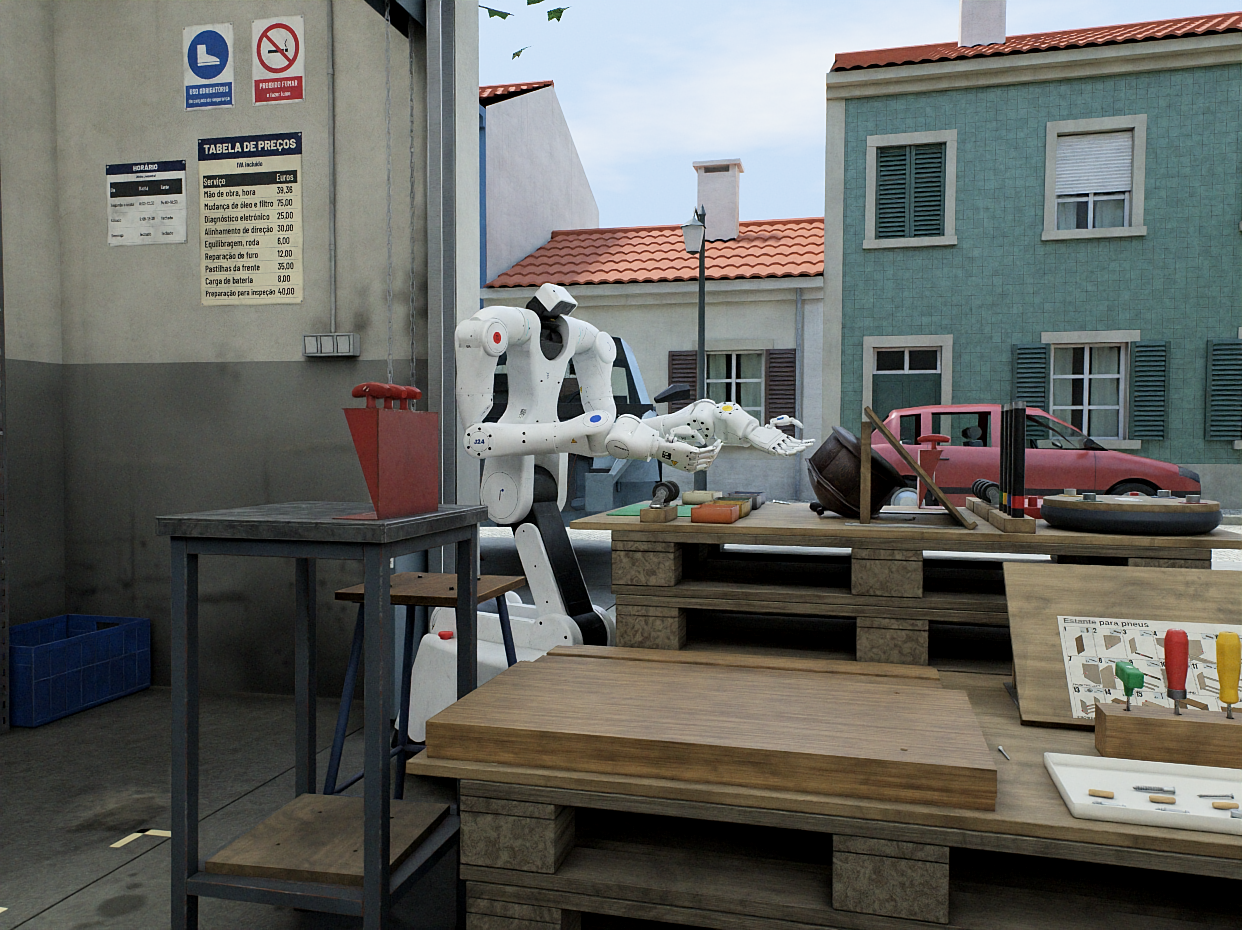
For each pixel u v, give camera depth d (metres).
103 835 2.240
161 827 2.283
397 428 1.516
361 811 1.764
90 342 3.599
